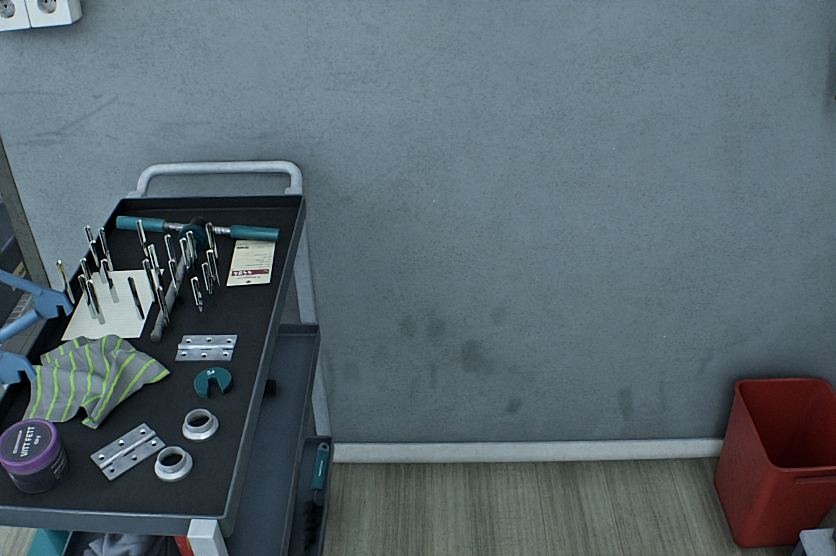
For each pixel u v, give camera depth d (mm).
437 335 1742
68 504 846
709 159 1462
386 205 1528
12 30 1281
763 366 1812
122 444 924
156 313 1138
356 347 1764
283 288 1162
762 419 1828
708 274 1637
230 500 825
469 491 1926
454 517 1861
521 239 1580
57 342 1082
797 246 1590
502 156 1461
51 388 992
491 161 1468
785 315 1711
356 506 1888
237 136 1430
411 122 1416
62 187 1491
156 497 859
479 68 1350
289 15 1286
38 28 1282
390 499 1906
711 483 1932
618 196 1516
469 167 1476
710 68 1344
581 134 1431
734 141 1436
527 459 1997
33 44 1300
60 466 866
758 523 1682
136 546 1085
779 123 1410
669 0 1267
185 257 1173
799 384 1765
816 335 1751
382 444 1964
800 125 1412
